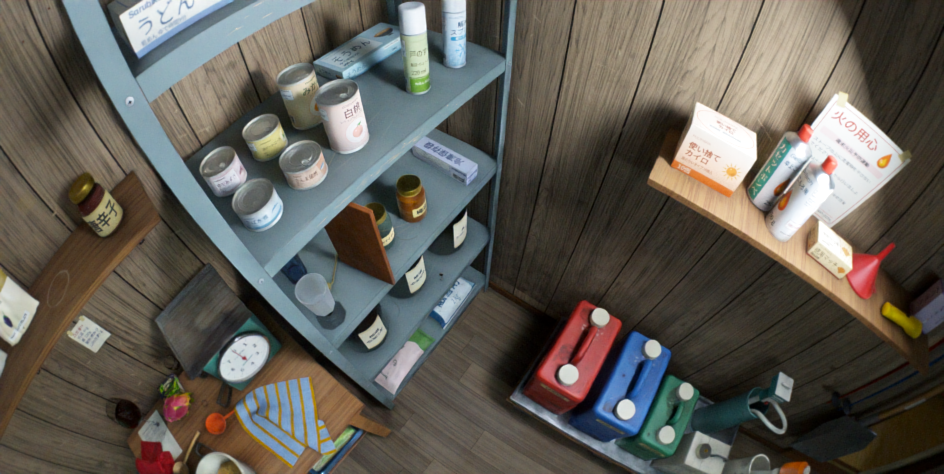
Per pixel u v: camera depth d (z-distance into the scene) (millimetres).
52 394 484
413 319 1301
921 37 225
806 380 915
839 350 745
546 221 1318
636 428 1038
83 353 580
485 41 943
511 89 1010
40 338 354
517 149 1162
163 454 733
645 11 634
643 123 823
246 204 559
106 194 469
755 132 637
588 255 1297
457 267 1427
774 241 584
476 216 1582
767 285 847
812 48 438
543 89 944
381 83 824
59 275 436
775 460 1250
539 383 1200
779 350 943
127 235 496
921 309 391
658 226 1003
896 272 491
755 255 823
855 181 471
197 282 828
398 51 916
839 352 748
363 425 1135
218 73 688
